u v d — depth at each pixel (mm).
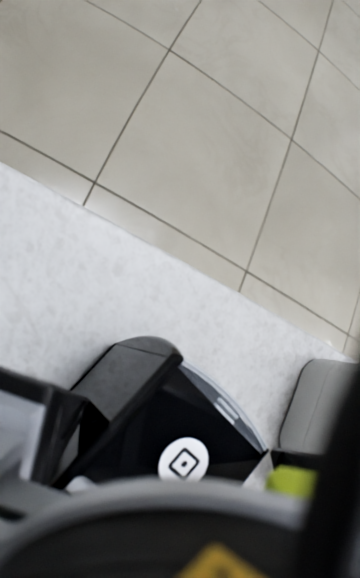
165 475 117
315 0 1344
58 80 899
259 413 201
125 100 976
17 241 152
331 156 1301
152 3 1016
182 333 183
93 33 938
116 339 169
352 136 1362
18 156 859
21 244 153
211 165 1083
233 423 131
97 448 109
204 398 123
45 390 78
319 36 1328
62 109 904
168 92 1031
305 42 1288
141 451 114
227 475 127
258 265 1141
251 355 200
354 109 1382
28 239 154
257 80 1171
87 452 108
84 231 165
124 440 112
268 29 1209
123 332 171
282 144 1201
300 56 1269
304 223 1227
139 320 174
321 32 1337
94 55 940
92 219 166
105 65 953
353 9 1464
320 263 1253
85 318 164
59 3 894
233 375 195
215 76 1101
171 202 1026
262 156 1163
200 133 1071
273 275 1165
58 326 159
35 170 877
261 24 1197
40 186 157
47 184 889
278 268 1174
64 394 92
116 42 966
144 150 997
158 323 178
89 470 107
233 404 128
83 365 163
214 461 125
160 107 1020
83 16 925
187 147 1052
